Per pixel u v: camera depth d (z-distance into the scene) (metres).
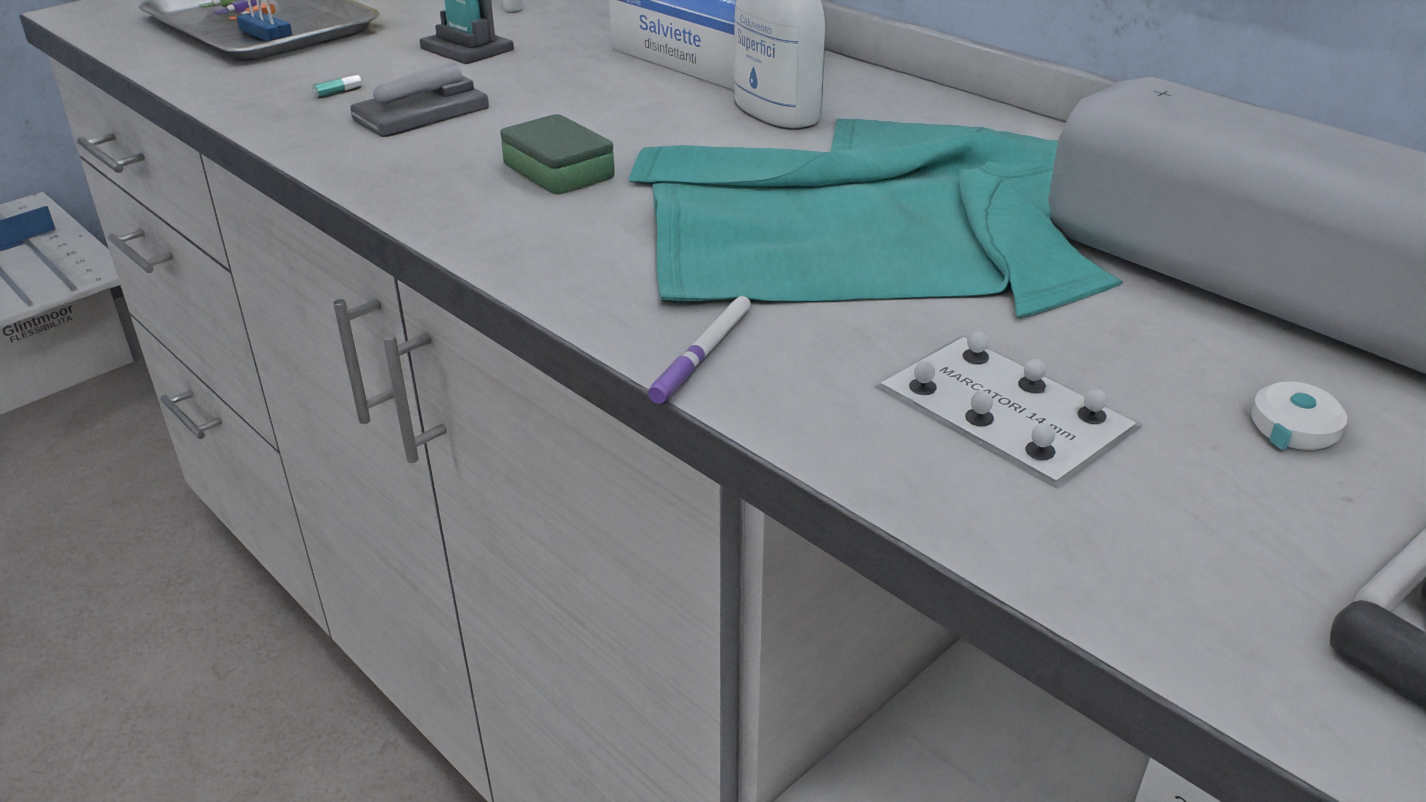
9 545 1.954
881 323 0.804
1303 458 0.675
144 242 1.523
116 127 1.410
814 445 0.688
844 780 0.978
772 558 0.797
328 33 1.333
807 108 1.089
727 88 1.198
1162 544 0.614
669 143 1.075
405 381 1.061
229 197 1.209
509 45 1.299
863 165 0.976
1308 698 0.525
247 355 1.385
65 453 2.172
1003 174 0.978
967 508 0.640
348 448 1.252
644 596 0.892
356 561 1.400
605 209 0.958
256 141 1.089
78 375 2.363
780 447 0.687
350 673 1.720
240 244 1.242
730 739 0.906
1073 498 0.646
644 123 1.117
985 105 1.157
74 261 2.169
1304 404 0.685
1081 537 0.619
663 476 0.799
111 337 2.381
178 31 1.389
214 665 1.731
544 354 0.809
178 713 1.654
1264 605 0.575
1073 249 0.879
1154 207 0.815
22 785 1.545
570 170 0.977
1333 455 0.677
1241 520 0.629
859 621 0.938
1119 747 1.004
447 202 0.971
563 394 0.854
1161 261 0.834
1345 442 0.688
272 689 1.693
